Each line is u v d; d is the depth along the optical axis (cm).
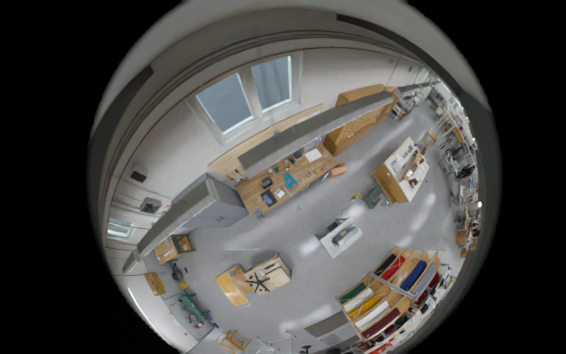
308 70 116.7
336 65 124.1
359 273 258.0
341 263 271.5
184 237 267.0
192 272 247.5
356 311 146.4
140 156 63.8
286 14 43.7
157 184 105.2
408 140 285.3
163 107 53.9
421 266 129.2
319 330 190.0
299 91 146.2
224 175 193.1
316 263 274.3
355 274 258.0
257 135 166.6
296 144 72.8
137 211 91.0
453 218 269.9
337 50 100.2
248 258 277.6
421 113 472.2
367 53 114.5
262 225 306.1
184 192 149.2
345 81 161.8
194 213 61.6
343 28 68.2
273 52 74.4
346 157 363.5
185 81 52.9
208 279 246.4
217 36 40.3
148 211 108.3
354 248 282.9
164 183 114.6
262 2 11.7
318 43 79.8
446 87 300.9
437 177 340.3
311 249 286.6
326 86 155.5
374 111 254.9
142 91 29.5
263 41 64.2
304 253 283.6
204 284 238.1
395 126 413.6
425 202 310.5
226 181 216.9
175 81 49.3
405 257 216.4
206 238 289.3
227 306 217.9
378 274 224.7
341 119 78.2
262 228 303.7
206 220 180.9
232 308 217.0
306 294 244.5
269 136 184.0
